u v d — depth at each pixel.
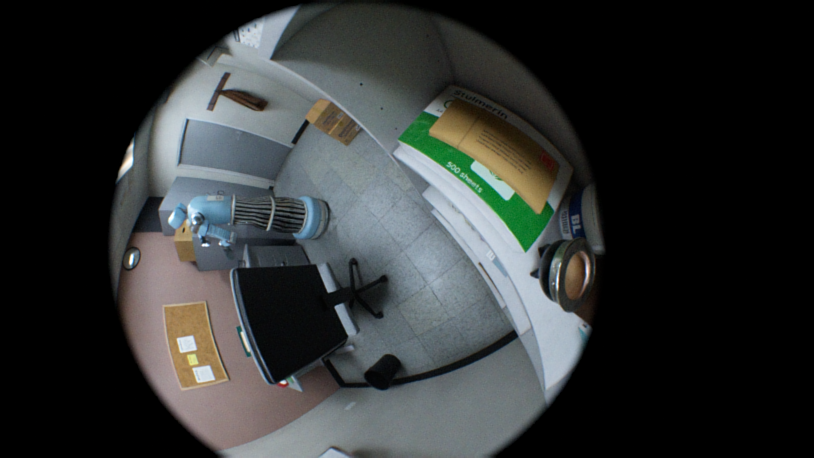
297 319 0.470
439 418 0.323
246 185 2.027
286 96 1.235
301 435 0.465
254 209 0.940
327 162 1.500
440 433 0.220
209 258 1.112
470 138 0.139
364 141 1.188
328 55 0.072
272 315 0.405
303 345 0.421
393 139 0.255
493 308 0.616
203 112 0.618
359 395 0.978
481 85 0.095
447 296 0.819
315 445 0.344
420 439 0.238
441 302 0.842
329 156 1.482
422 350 0.892
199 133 0.830
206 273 1.165
